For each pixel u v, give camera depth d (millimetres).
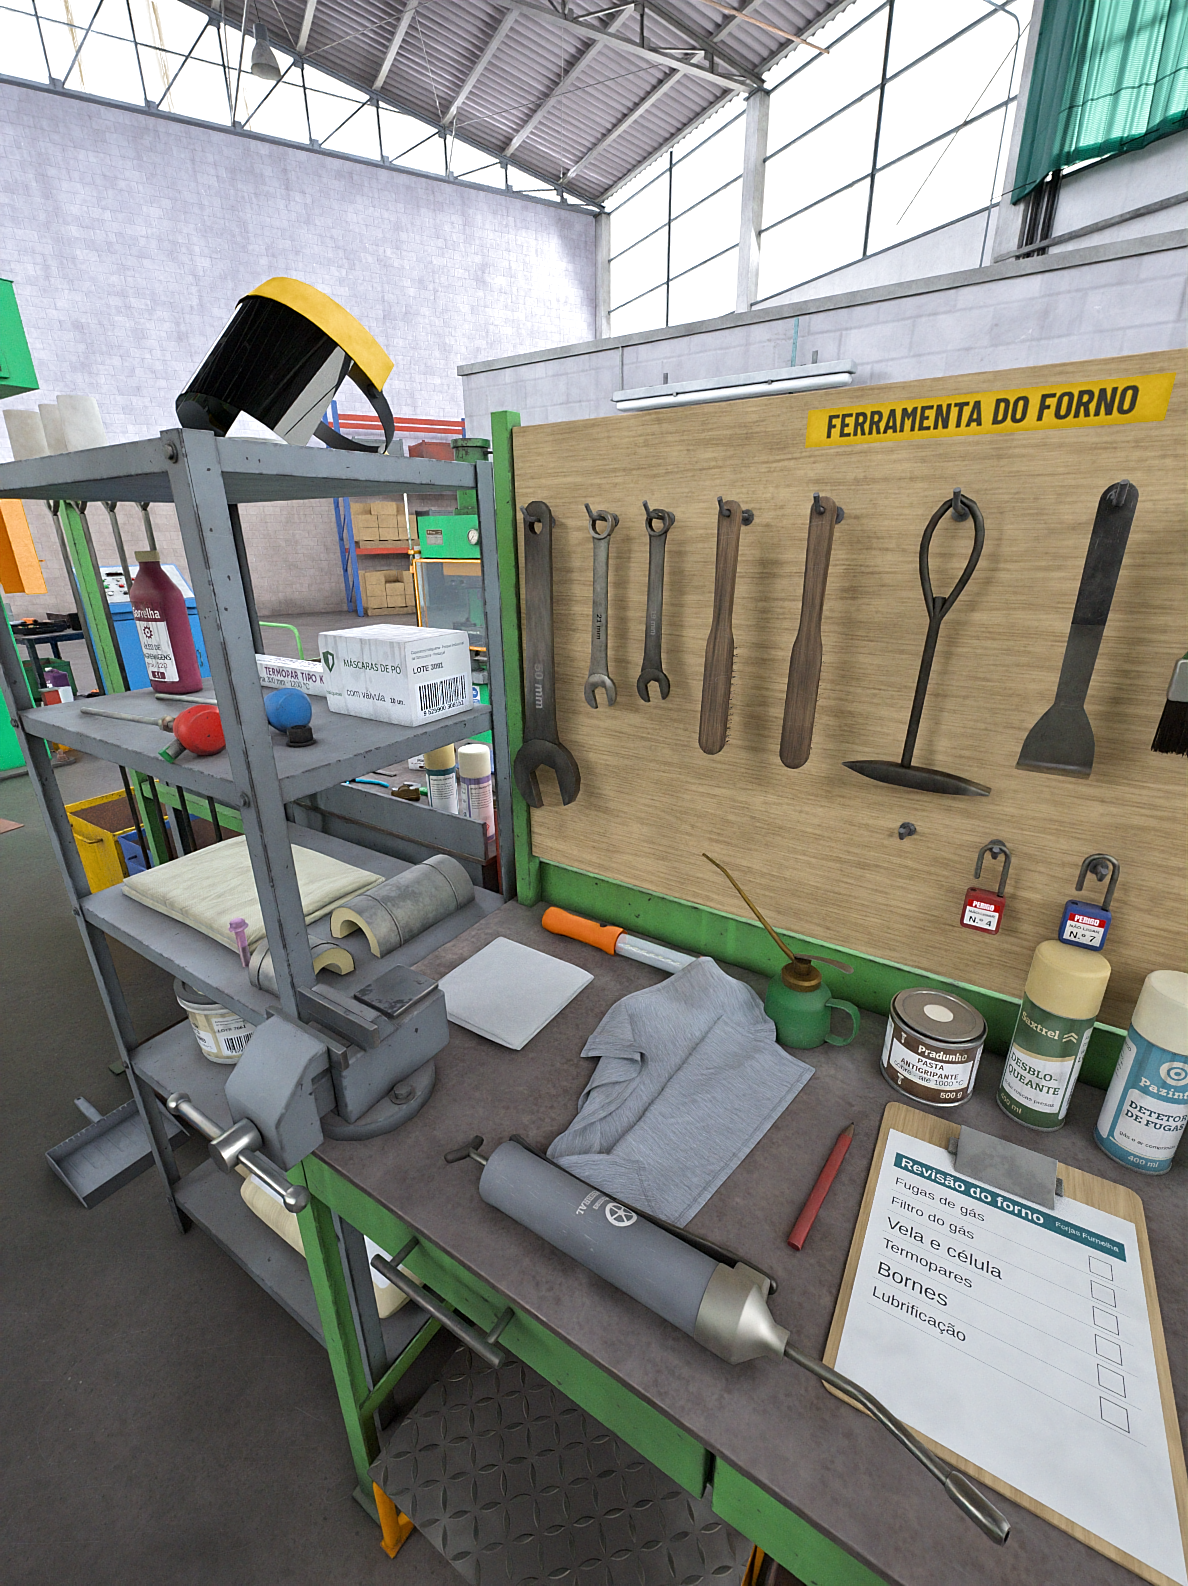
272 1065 669
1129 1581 417
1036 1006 697
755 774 871
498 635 1066
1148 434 576
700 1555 911
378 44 10931
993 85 7767
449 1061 835
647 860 1010
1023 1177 662
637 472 835
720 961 1020
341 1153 713
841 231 9734
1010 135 7713
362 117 12015
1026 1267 590
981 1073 805
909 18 8417
